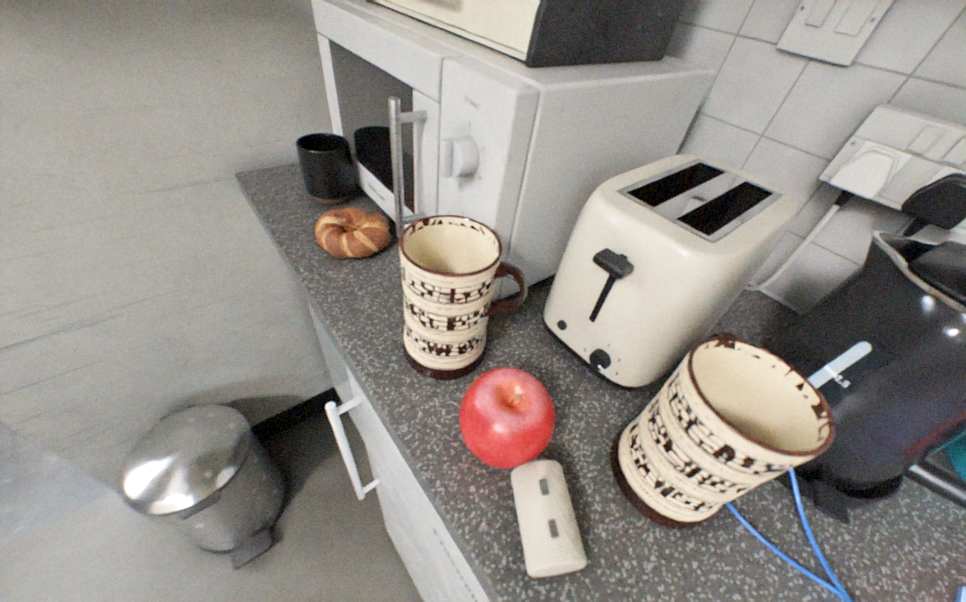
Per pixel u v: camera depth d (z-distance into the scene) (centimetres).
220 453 81.7
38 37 47.0
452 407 38.7
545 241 47.0
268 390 109.6
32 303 63.0
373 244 53.3
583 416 39.8
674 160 44.7
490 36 38.2
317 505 110.1
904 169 40.9
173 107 58.9
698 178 46.2
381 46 43.2
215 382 96.1
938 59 38.8
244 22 58.0
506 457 30.0
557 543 26.8
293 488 112.6
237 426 87.1
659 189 41.8
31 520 99.6
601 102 37.2
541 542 27.1
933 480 32.4
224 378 97.1
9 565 92.7
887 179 40.5
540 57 35.2
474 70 33.1
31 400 72.0
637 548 31.3
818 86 46.5
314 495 111.9
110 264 66.5
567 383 42.6
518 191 37.8
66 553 95.6
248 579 96.2
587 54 38.7
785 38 46.6
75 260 63.0
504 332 47.1
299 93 68.4
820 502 31.8
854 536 34.1
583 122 37.3
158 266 71.4
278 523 105.7
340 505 110.8
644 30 41.8
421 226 36.2
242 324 90.6
